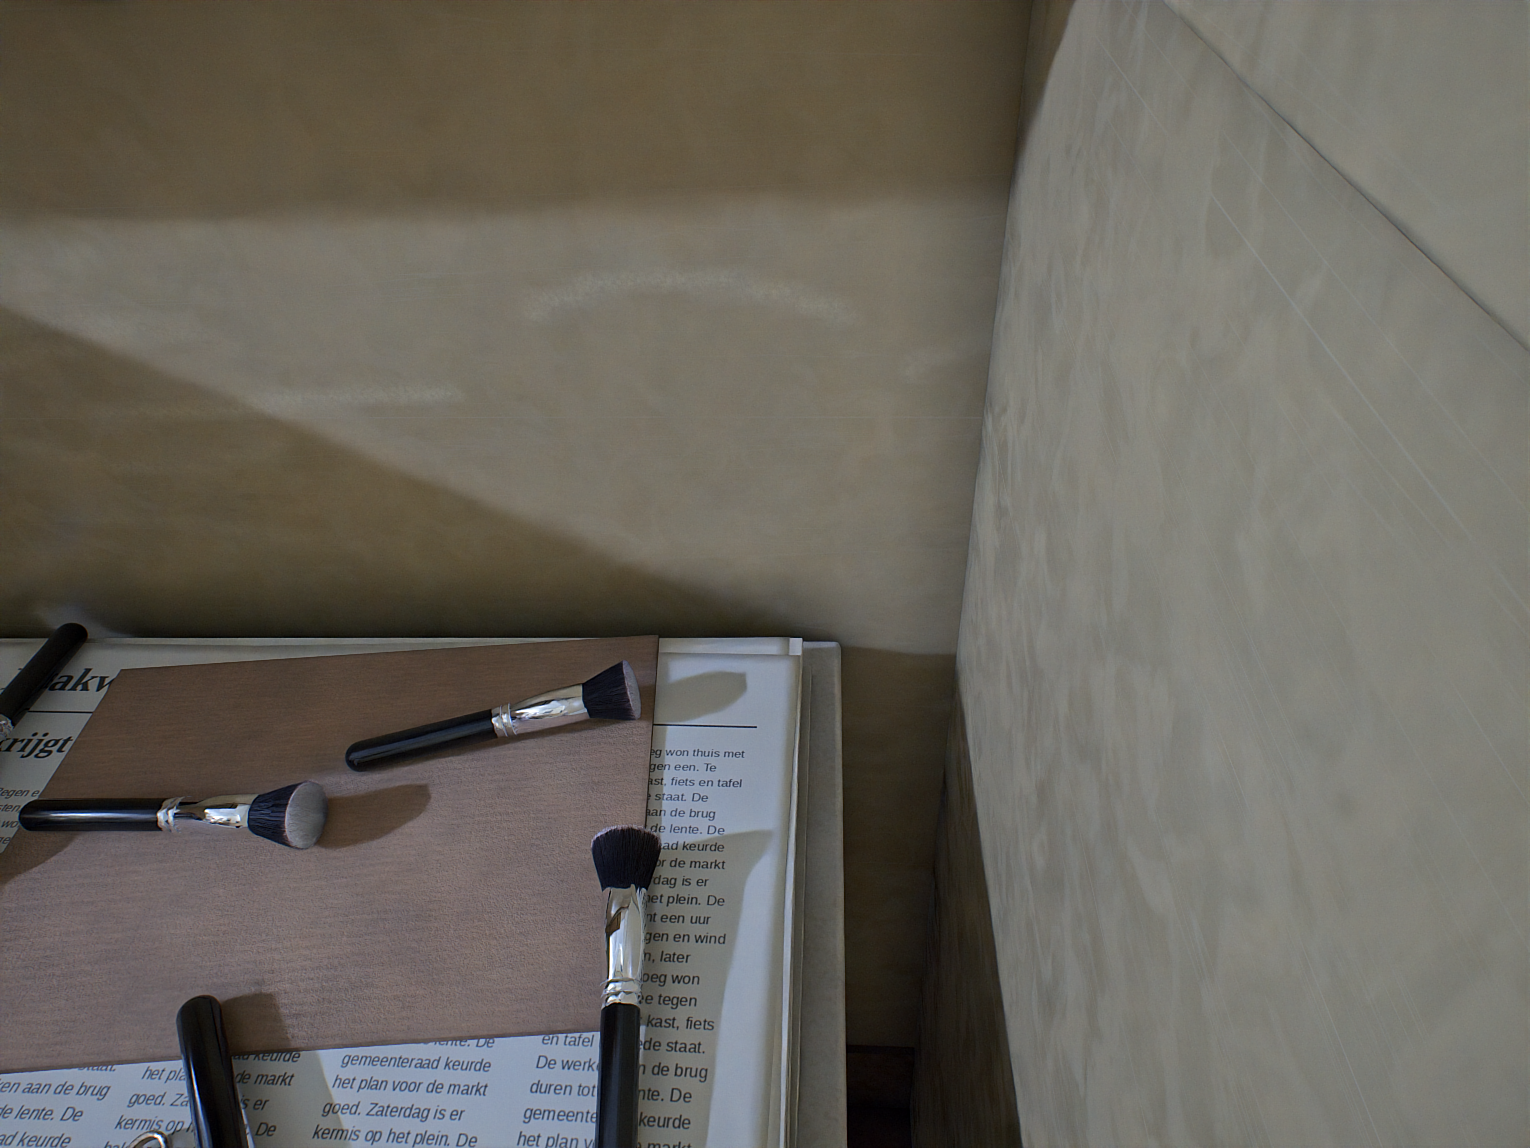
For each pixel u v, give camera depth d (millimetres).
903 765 660
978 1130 517
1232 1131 180
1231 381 175
